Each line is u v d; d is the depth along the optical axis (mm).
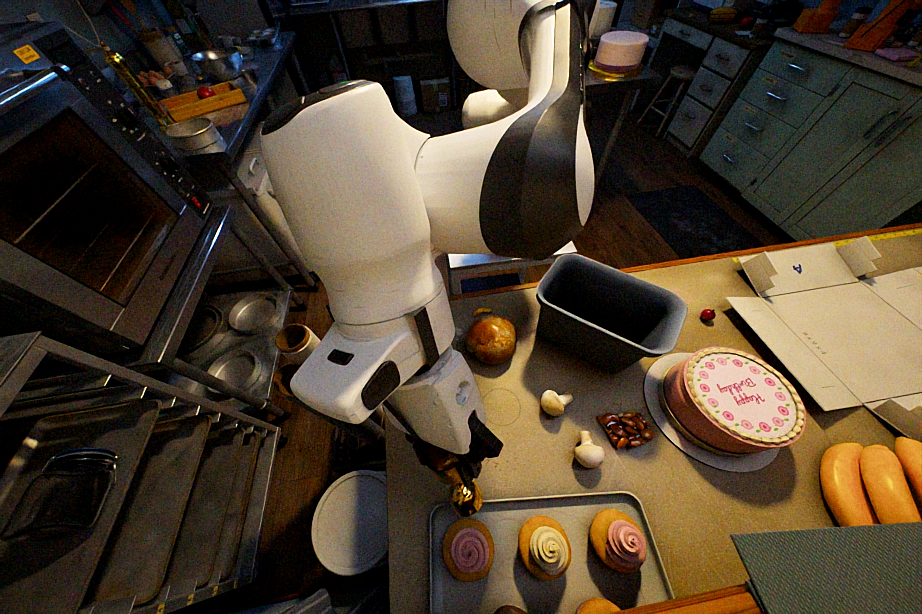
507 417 500
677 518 411
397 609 372
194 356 1363
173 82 1562
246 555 1012
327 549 755
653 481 437
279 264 1631
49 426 785
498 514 420
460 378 245
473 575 353
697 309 605
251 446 1137
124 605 644
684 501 422
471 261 913
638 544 334
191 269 998
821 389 481
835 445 440
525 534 374
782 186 1801
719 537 397
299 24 2831
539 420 494
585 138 184
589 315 577
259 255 1384
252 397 1167
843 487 396
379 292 182
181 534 928
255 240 1534
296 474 1269
